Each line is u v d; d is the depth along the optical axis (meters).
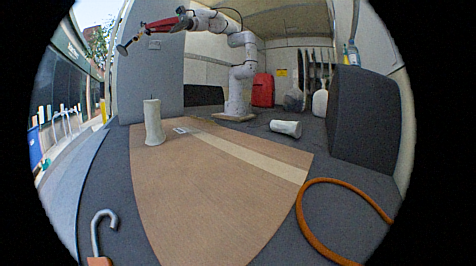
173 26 0.333
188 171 0.183
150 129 0.261
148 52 0.477
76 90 2.303
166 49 0.541
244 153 0.250
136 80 0.484
